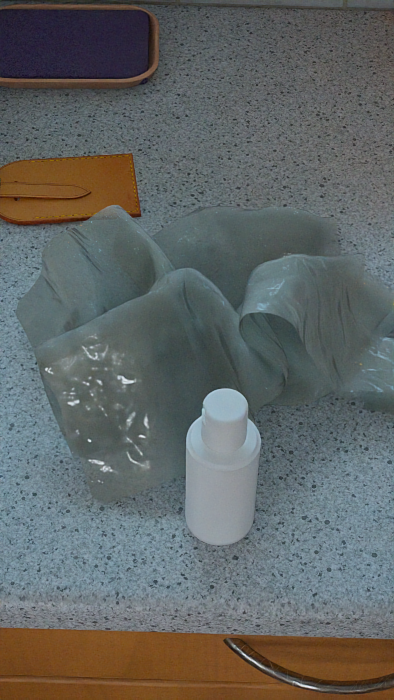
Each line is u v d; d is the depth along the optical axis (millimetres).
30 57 1129
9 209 1023
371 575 831
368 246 1012
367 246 1012
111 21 1163
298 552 841
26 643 937
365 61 1153
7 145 1078
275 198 1044
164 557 837
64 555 837
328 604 820
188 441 786
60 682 989
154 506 861
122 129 1092
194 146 1081
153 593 821
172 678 977
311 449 891
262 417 908
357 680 906
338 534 849
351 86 1132
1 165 1063
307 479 876
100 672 972
